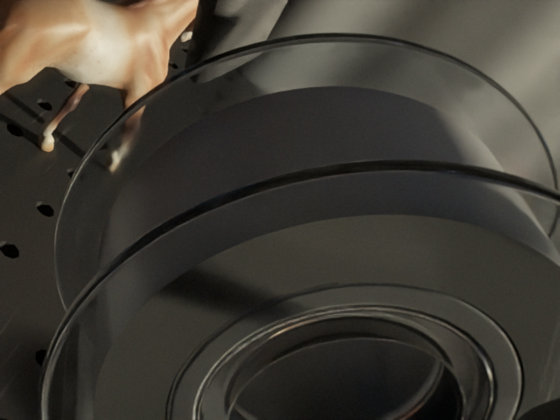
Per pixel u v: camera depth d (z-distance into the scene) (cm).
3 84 44.2
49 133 53.9
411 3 78.3
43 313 43.9
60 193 52.8
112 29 46.2
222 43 11.6
